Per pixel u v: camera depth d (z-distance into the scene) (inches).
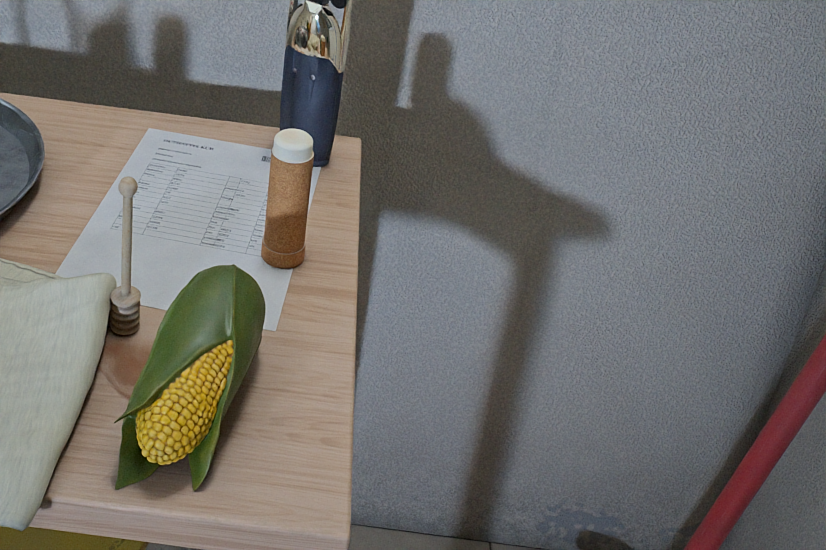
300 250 28.14
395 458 48.17
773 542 43.56
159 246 28.43
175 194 30.98
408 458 48.12
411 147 40.73
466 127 40.17
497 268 43.03
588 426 46.53
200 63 39.69
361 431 47.56
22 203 29.64
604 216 41.56
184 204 30.53
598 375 45.19
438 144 40.59
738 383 44.88
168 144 33.75
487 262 42.92
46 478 20.23
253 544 20.44
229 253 28.49
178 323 22.23
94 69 40.11
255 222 30.07
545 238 42.21
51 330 23.62
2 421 21.06
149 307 25.97
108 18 39.10
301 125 32.83
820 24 37.35
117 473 20.99
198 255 28.24
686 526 48.89
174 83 40.15
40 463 20.33
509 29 38.23
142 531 20.49
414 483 48.80
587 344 44.48
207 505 20.51
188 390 20.79
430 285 43.64
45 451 20.58
